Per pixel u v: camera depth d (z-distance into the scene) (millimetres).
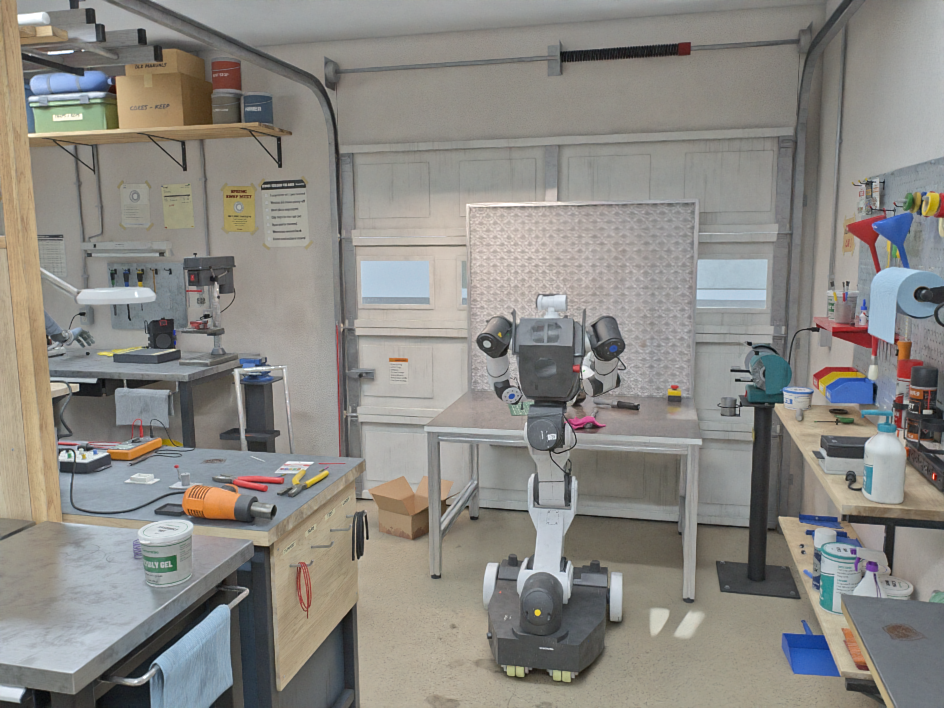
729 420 4284
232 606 1675
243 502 1947
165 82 4385
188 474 2245
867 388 2746
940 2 2250
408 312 4633
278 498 2146
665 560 3901
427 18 4100
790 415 2984
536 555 3087
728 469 4315
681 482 4183
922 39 2402
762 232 4076
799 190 3956
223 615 1631
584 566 3329
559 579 2947
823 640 3029
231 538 1860
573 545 4104
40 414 1965
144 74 4408
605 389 3119
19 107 1878
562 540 3135
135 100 4445
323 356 4842
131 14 3972
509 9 3955
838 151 3486
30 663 1316
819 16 3924
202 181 4848
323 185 4684
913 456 2267
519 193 4377
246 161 4782
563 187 4321
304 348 4866
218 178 4843
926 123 2345
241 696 1874
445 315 4580
